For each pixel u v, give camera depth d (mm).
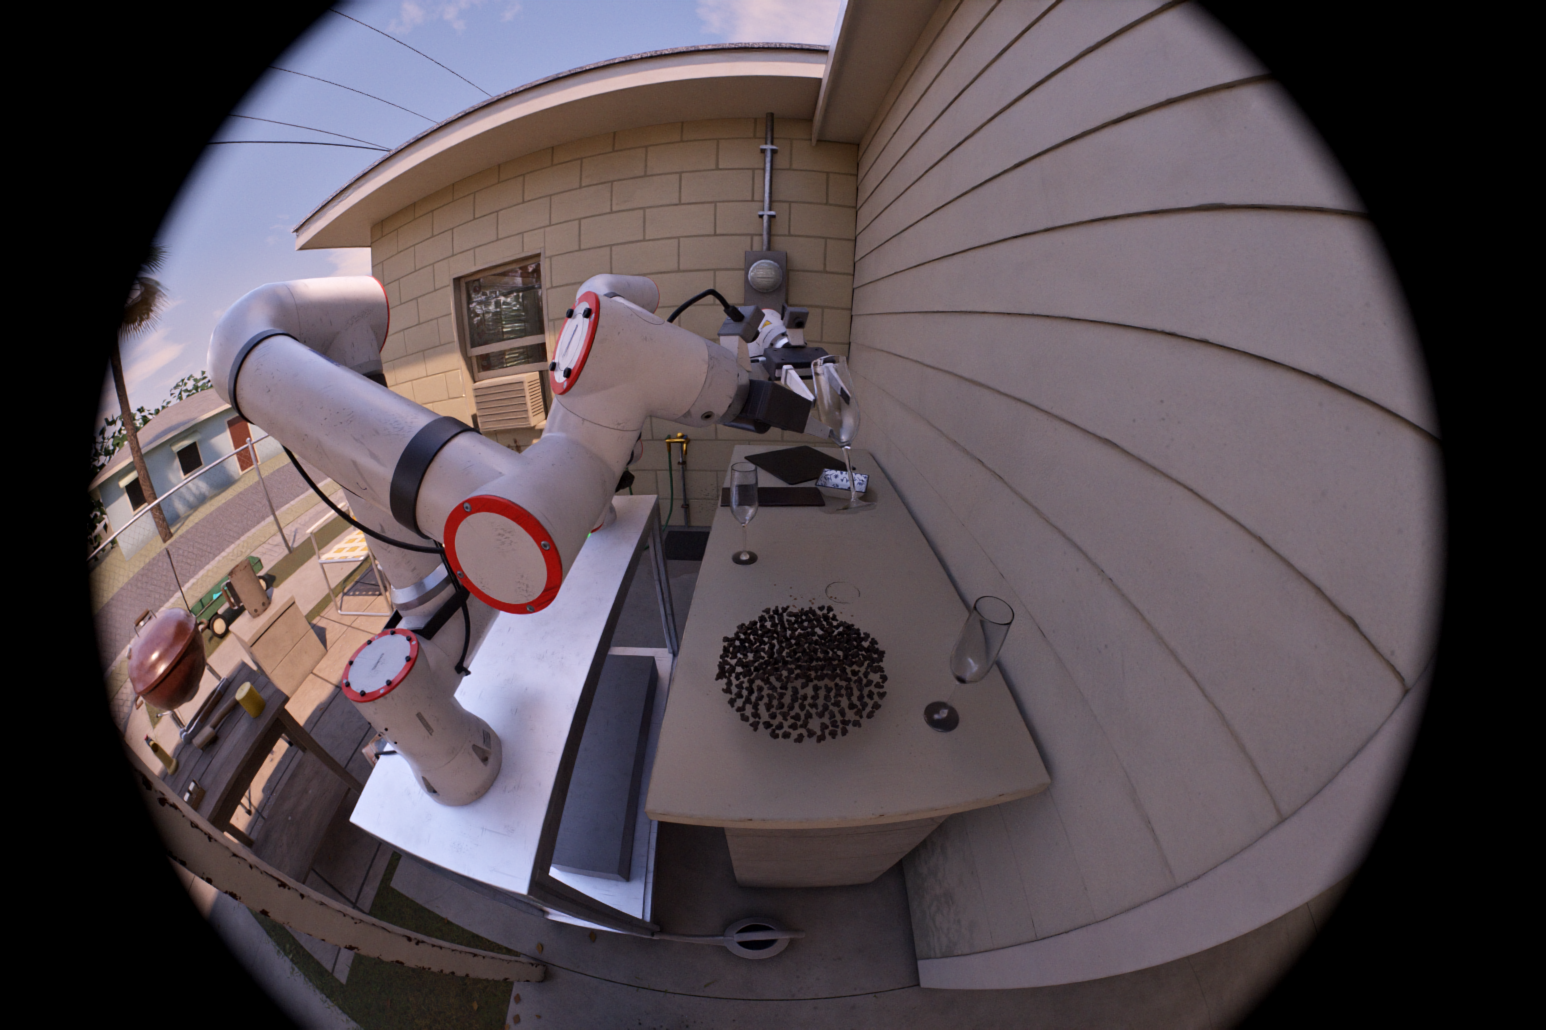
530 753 430
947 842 669
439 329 1851
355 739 929
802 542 941
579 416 256
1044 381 497
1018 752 443
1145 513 318
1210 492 222
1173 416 264
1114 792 293
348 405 146
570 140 1328
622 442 285
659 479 2450
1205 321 192
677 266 1801
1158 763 241
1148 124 142
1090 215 304
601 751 960
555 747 446
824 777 441
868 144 1245
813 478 1275
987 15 249
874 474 1349
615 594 748
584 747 963
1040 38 192
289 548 1963
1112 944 173
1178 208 169
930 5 360
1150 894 172
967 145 543
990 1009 415
